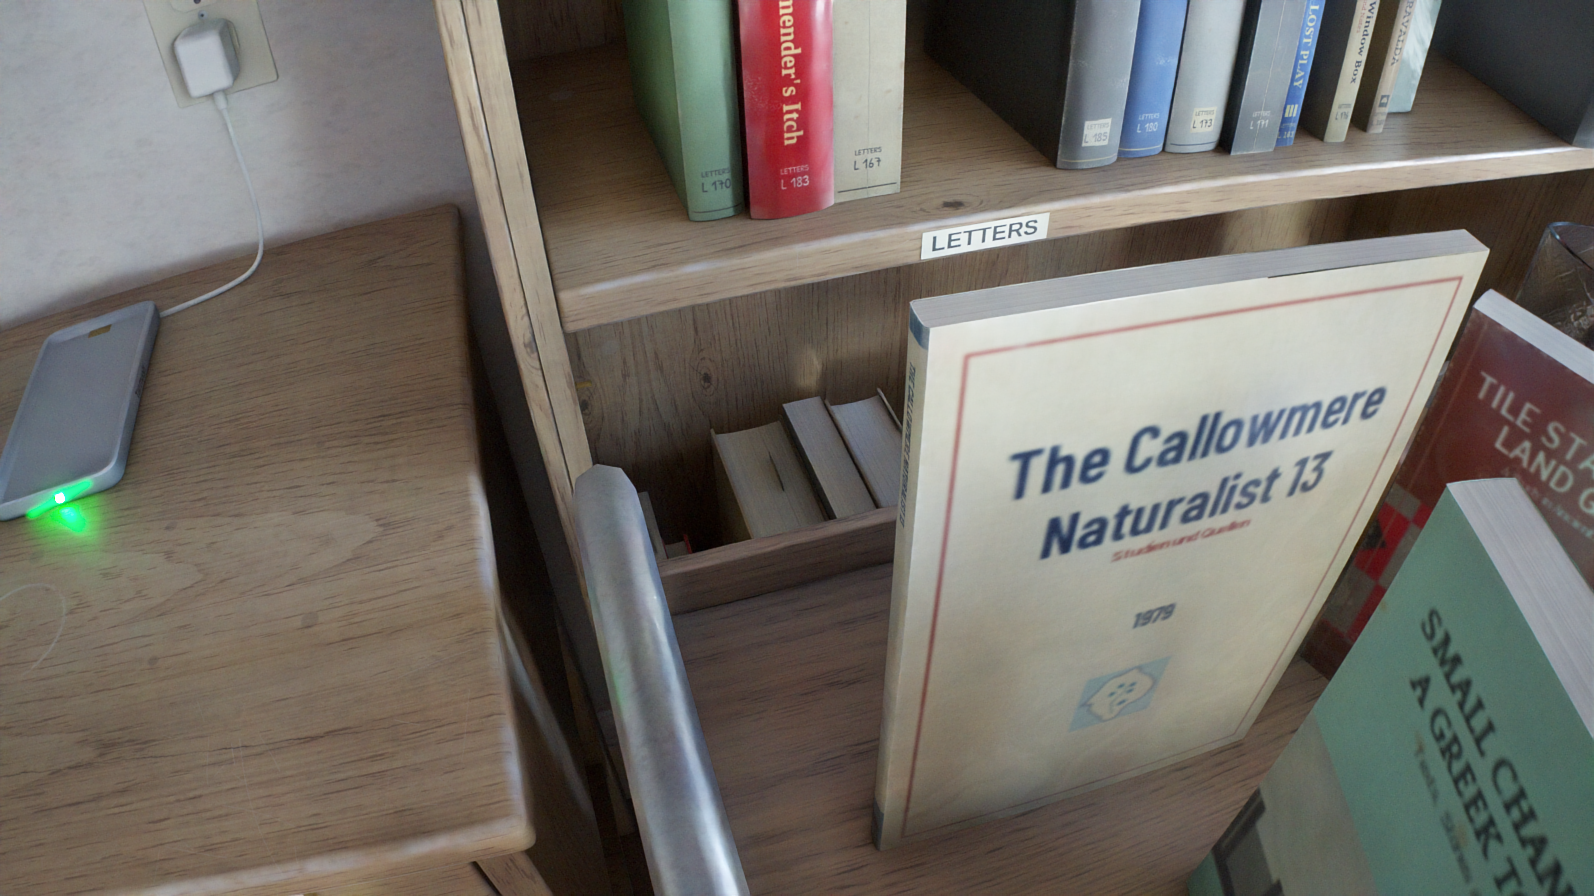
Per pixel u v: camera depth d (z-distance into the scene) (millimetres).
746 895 217
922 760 300
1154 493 234
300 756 323
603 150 450
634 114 478
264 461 436
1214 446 227
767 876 339
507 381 750
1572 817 136
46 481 421
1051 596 253
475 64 291
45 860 286
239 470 432
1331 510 263
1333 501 260
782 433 690
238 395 473
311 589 379
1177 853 333
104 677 346
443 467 428
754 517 635
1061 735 313
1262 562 272
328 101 557
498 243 338
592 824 650
